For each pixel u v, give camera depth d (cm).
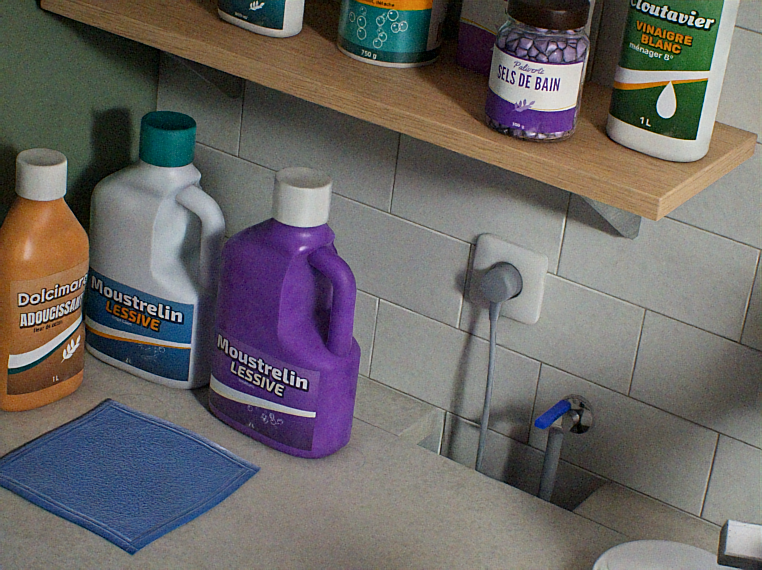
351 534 176.1
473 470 188.9
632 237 177.5
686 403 182.0
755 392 177.4
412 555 174.1
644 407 184.9
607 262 181.9
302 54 173.8
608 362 185.5
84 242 186.6
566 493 193.7
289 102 197.2
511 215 186.3
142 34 177.4
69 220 184.2
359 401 198.8
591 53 175.4
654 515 185.1
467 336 194.2
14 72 185.2
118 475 180.4
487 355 193.5
